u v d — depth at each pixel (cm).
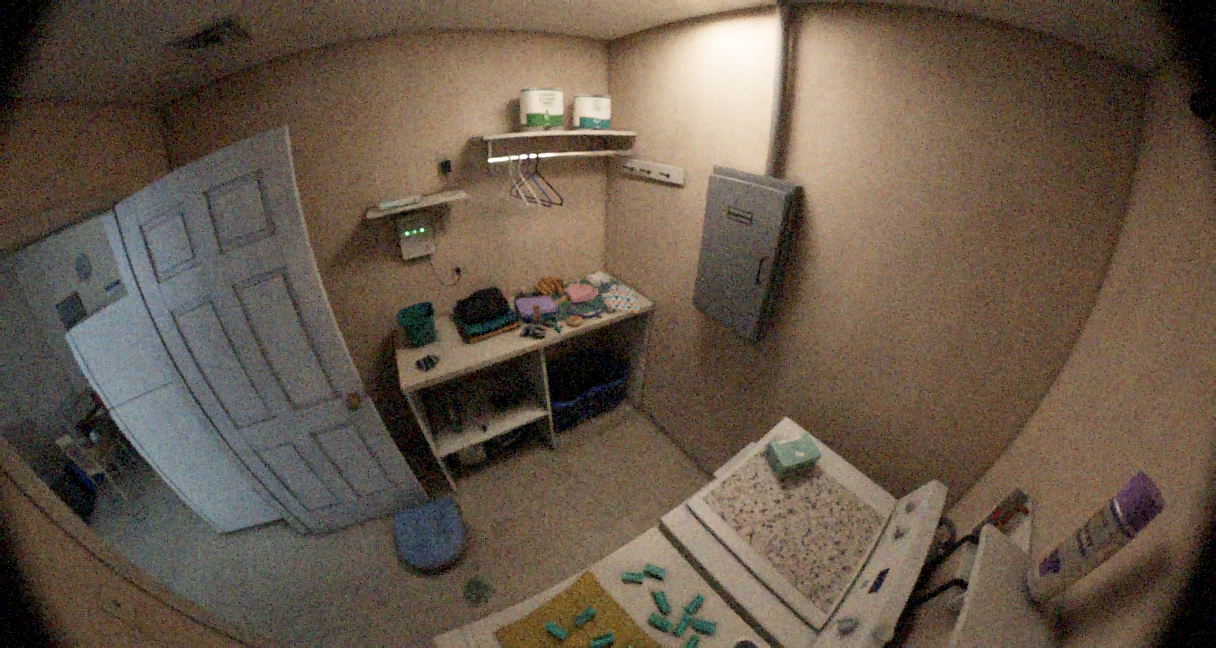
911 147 65.8
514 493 182.3
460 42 120.3
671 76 134.8
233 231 67.2
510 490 183.9
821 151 92.8
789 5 74.4
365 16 74.1
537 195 184.0
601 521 169.2
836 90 79.0
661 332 201.9
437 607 116.1
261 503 116.8
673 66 131.4
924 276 74.3
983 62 34.5
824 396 117.5
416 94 122.4
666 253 178.7
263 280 81.2
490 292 178.8
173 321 57.7
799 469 92.4
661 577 70.5
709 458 192.5
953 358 69.3
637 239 196.5
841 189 91.5
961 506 62.0
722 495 89.9
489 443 213.9
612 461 205.9
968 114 46.0
